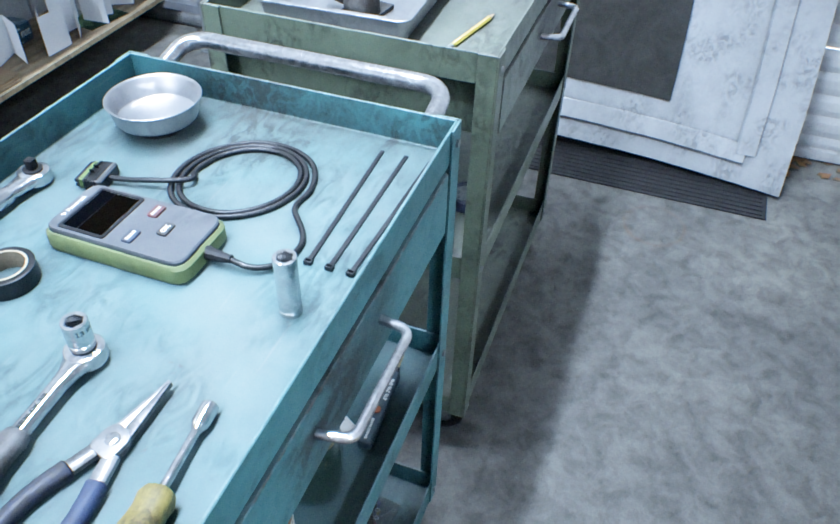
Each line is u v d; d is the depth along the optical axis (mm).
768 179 2163
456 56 964
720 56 2106
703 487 1461
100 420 566
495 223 1244
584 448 1524
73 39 2473
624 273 1928
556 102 1615
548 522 1400
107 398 581
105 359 602
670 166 2288
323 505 896
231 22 1058
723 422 1579
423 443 1233
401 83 897
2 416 567
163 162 826
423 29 1096
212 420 560
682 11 2102
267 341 629
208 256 690
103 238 687
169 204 728
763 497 1447
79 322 589
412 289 802
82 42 2457
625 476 1477
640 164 2293
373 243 724
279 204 764
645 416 1587
